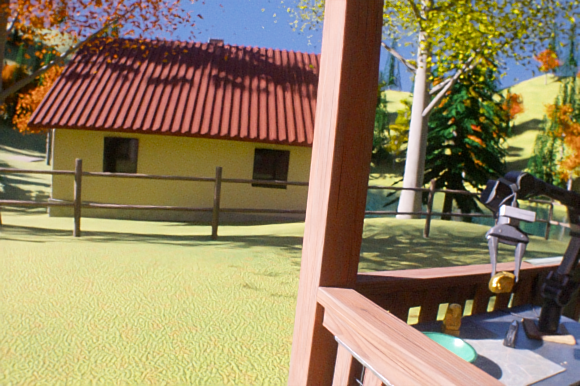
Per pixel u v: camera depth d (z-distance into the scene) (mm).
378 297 1154
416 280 1193
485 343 1044
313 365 1086
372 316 875
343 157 1022
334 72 1011
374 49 1010
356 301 964
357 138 1028
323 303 1020
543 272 1449
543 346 1026
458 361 675
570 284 1062
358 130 1026
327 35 1050
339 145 1013
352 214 1056
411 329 814
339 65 988
